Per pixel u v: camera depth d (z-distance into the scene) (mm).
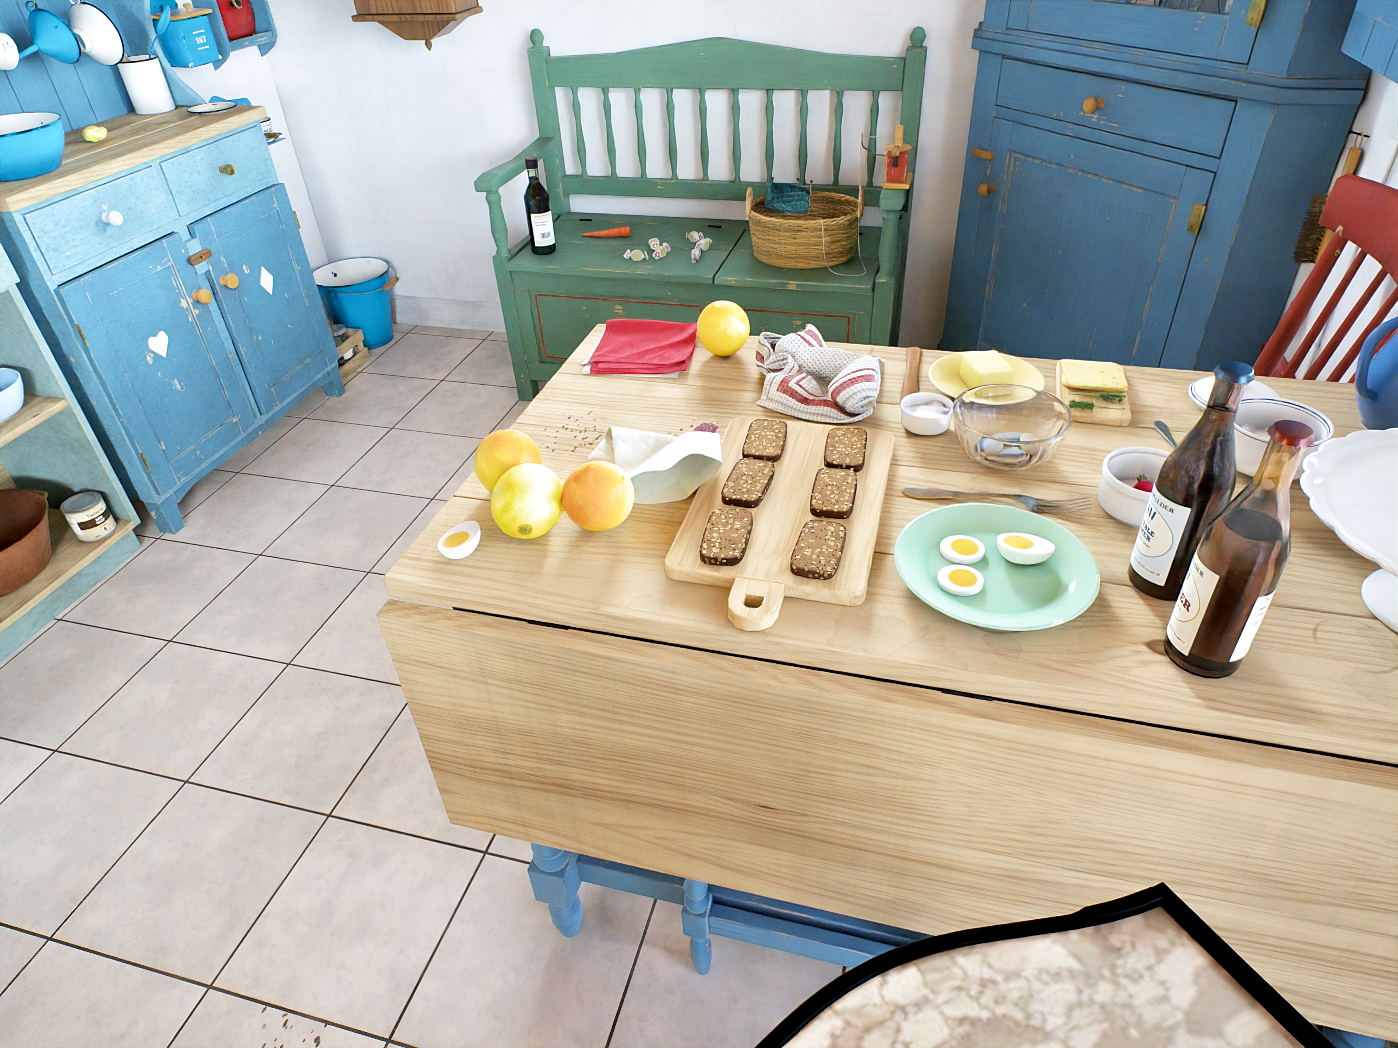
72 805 1590
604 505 904
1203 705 728
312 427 2640
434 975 1318
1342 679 743
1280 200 1688
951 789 823
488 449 966
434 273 3069
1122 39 1812
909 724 787
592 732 920
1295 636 785
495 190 2322
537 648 863
